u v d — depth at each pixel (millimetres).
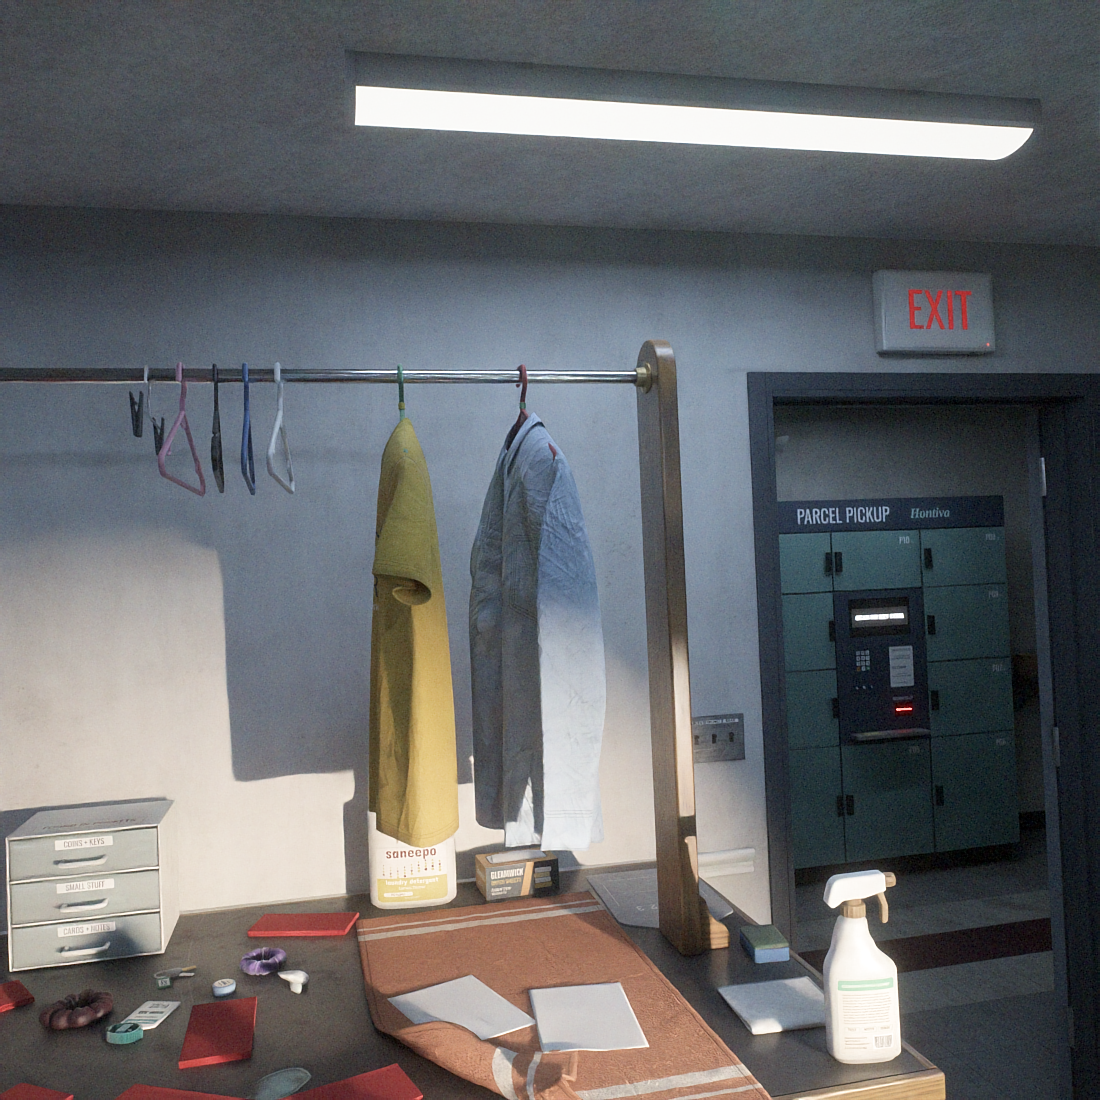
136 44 1495
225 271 2193
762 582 2448
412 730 1566
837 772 4851
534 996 1626
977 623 5054
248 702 2178
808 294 2512
